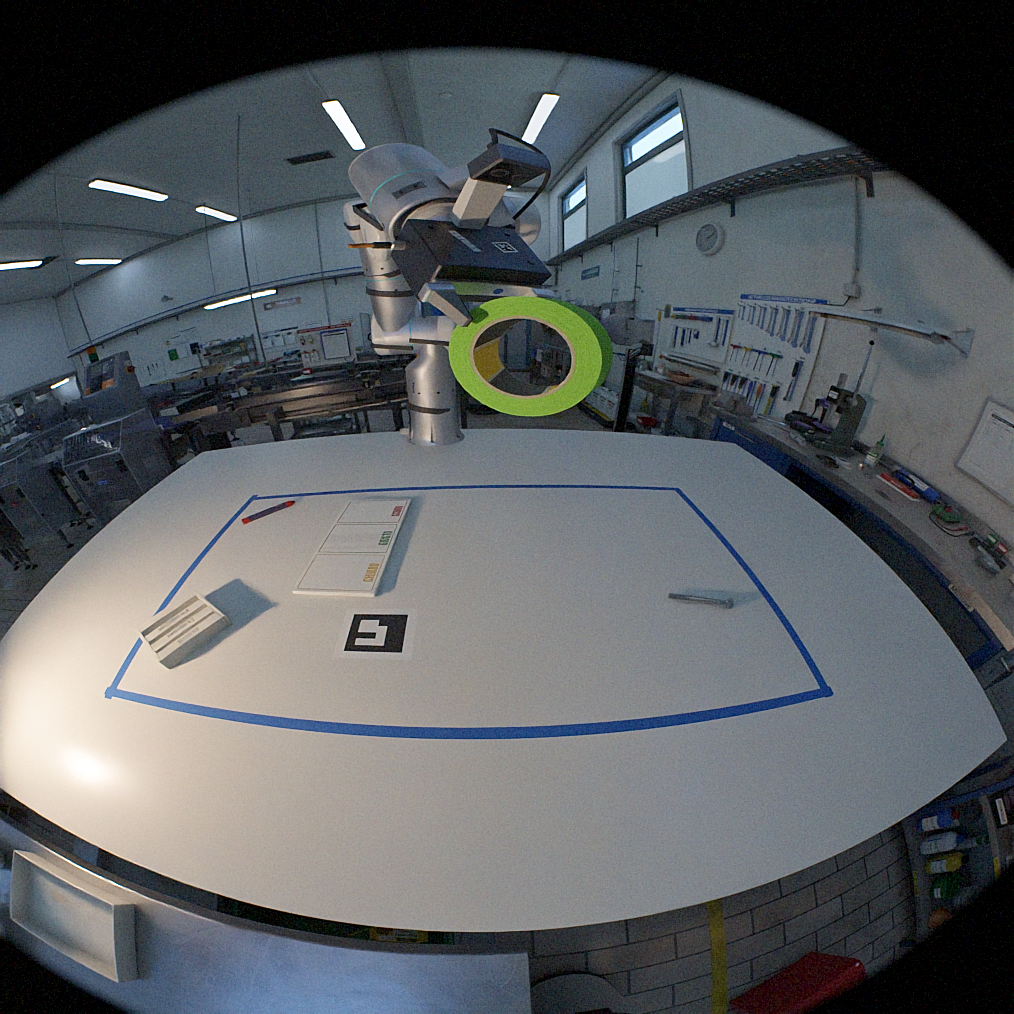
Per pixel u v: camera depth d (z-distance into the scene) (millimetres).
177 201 1982
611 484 784
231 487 845
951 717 241
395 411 2173
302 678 407
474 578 545
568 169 2447
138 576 566
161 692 375
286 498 771
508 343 6407
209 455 1083
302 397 1674
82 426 4022
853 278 669
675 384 2202
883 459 1010
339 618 486
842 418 1018
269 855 228
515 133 1510
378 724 361
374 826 266
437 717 368
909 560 961
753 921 420
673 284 2095
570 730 349
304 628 472
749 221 970
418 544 616
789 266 983
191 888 437
